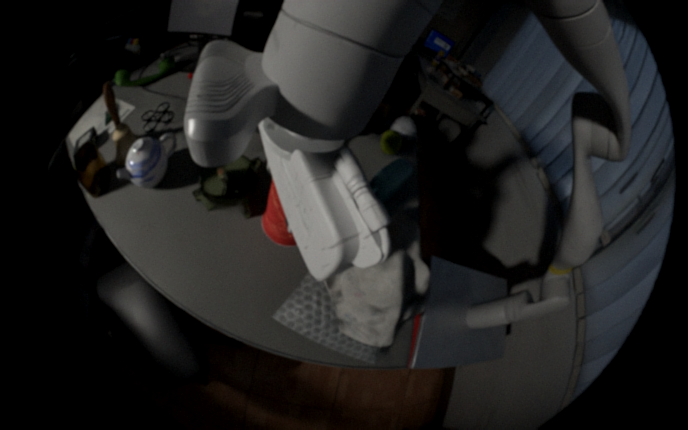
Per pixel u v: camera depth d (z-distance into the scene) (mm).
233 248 216
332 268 101
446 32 2454
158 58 332
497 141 1266
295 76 72
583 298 260
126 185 159
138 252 128
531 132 879
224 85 63
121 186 151
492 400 271
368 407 451
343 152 98
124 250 111
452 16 2221
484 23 1824
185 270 162
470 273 551
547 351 270
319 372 554
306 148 122
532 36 895
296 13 56
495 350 362
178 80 342
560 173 625
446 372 660
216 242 209
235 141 61
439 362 319
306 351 167
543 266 581
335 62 68
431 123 2581
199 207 223
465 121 1321
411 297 184
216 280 178
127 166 137
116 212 126
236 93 64
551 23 53
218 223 225
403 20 58
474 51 2065
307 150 122
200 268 176
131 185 166
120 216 130
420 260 179
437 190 1698
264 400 336
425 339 363
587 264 324
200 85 56
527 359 331
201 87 55
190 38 327
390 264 166
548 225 653
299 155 108
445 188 1734
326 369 576
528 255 700
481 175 1332
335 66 69
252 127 74
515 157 1044
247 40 739
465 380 517
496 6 1563
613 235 261
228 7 295
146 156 158
